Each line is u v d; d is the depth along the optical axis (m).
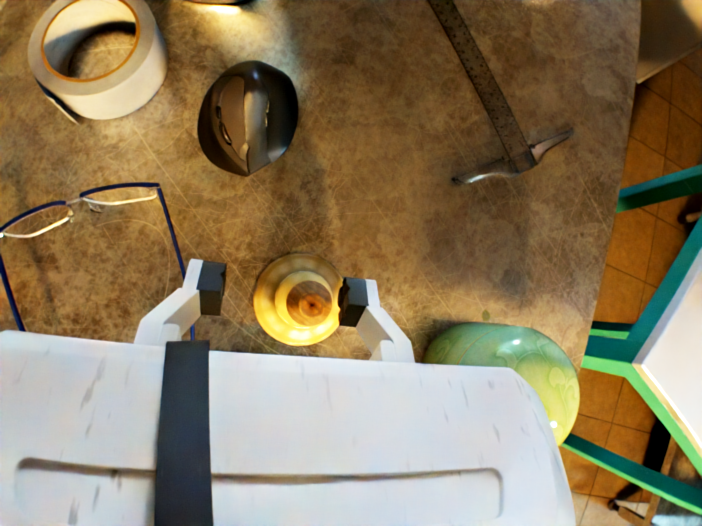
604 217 0.405
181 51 0.334
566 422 0.267
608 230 0.405
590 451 0.777
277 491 0.103
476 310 0.369
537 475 0.120
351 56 0.364
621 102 0.424
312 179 0.348
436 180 0.371
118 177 0.317
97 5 0.290
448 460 0.119
